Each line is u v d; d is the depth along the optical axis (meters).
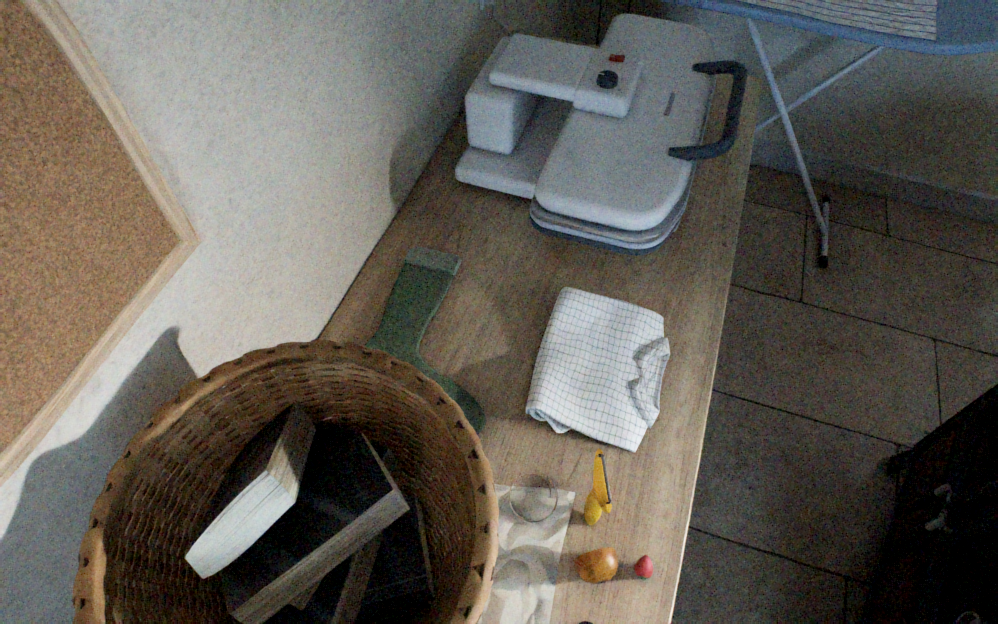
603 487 0.704
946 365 1.949
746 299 2.110
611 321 0.974
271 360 0.621
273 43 0.687
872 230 2.300
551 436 0.875
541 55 1.089
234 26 0.620
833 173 2.415
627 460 0.853
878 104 2.140
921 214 2.352
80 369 0.534
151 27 0.522
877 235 2.285
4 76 0.413
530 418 0.891
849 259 2.215
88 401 0.570
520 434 0.877
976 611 1.137
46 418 0.510
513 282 1.041
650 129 1.028
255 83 0.678
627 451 0.861
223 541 0.519
